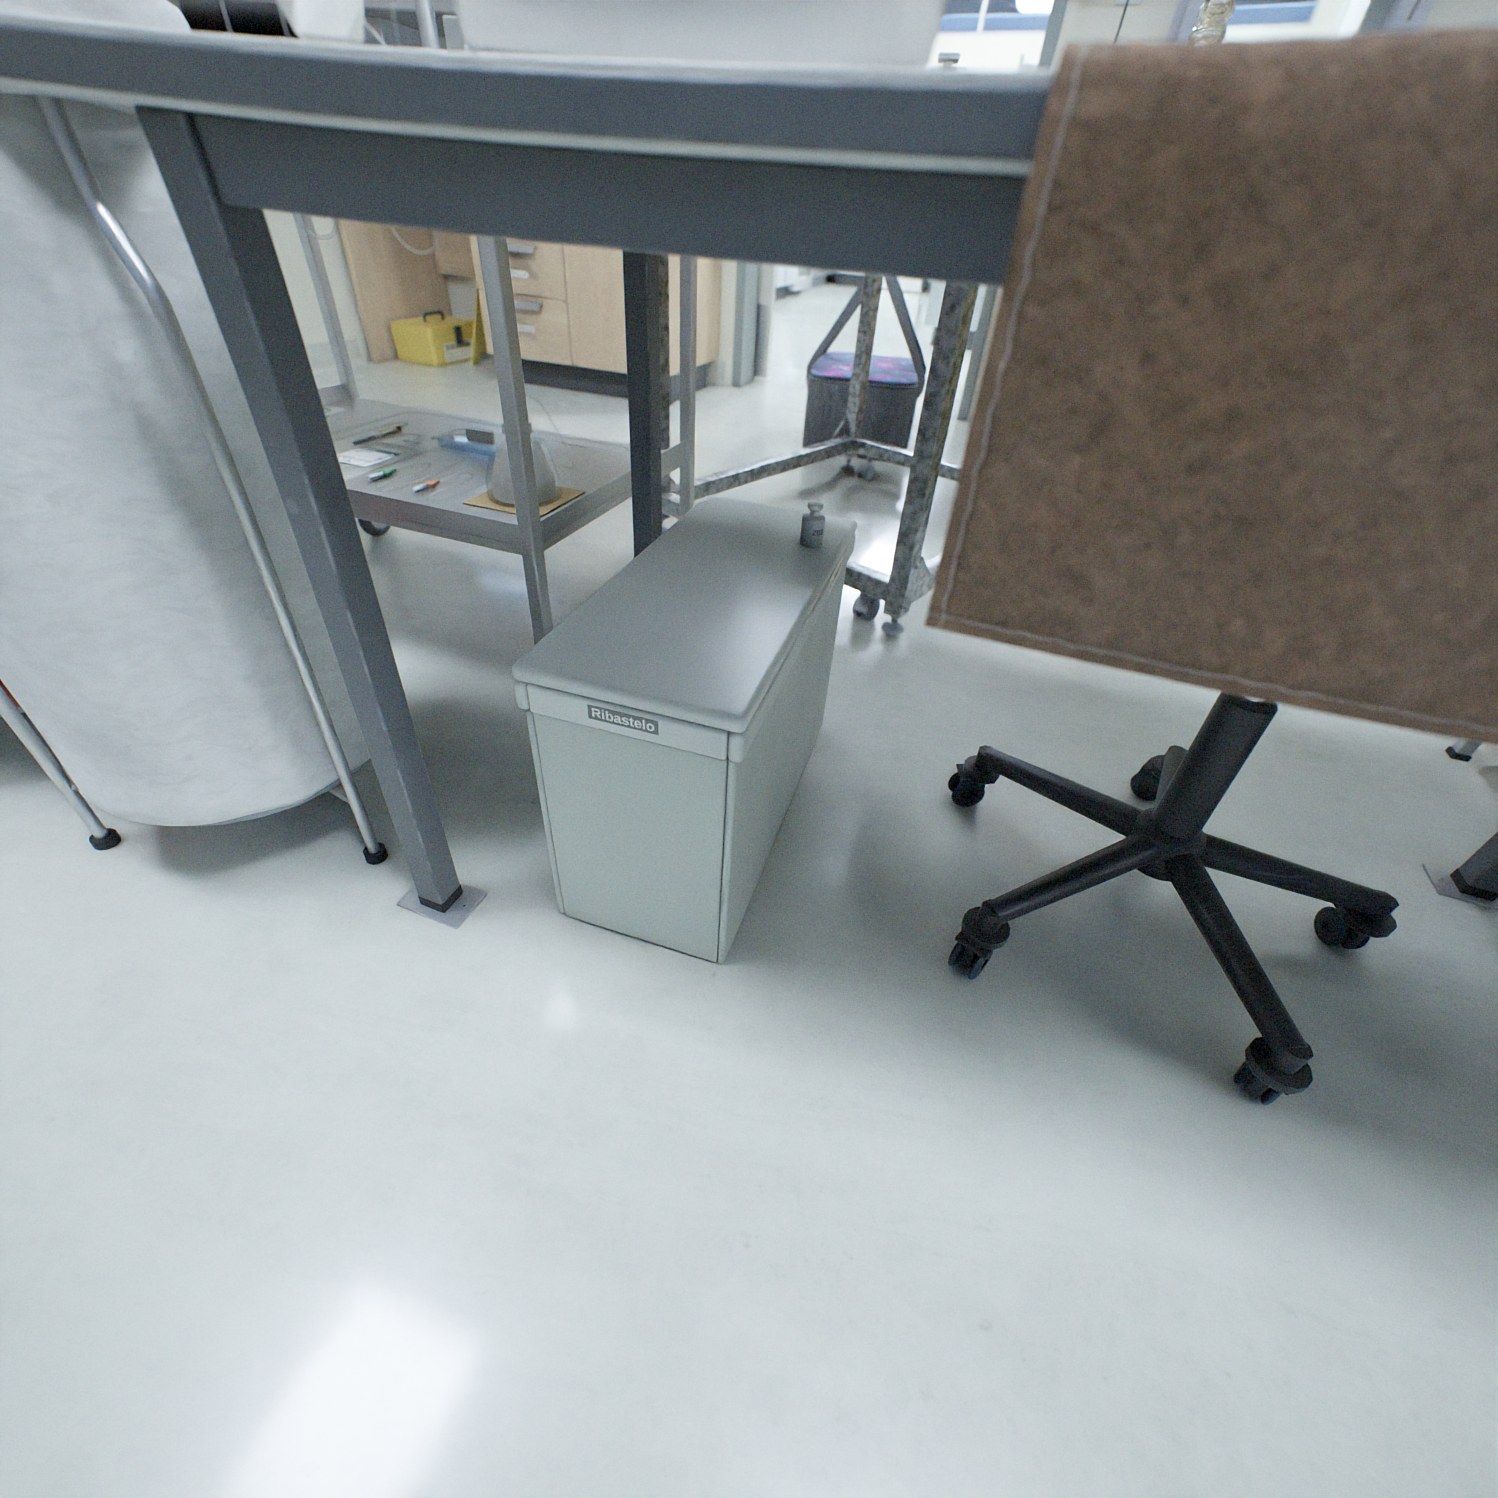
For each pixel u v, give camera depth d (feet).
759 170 1.097
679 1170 2.139
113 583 2.101
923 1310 1.901
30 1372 1.731
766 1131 2.245
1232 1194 2.180
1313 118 0.758
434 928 2.775
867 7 1.003
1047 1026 2.595
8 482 1.860
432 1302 1.853
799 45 1.056
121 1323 1.801
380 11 2.281
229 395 2.081
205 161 1.414
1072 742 4.014
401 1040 2.406
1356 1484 1.716
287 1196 2.024
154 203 1.824
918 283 24.205
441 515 3.364
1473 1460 1.769
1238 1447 1.743
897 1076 2.414
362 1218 1.991
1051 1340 1.869
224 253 1.492
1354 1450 1.760
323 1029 2.420
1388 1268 2.061
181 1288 1.855
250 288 1.540
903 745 3.898
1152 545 1.028
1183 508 0.988
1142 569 1.051
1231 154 0.789
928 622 1.219
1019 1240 2.044
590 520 3.688
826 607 3.077
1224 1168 2.238
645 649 2.240
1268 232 0.811
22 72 1.276
